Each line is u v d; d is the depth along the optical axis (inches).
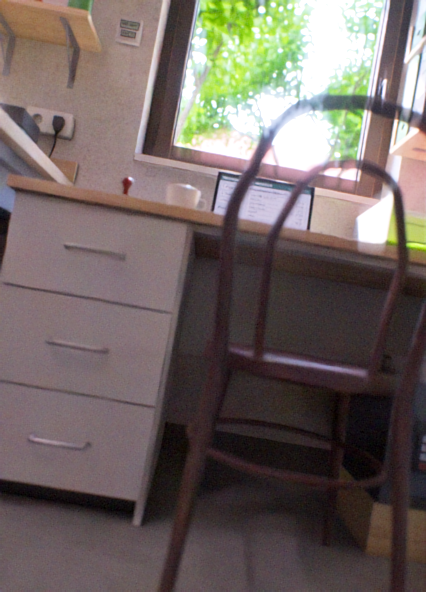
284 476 30.47
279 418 68.68
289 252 46.39
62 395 42.52
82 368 42.65
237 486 58.06
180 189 44.96
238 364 32.96
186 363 68.27
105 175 68.34
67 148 68.19
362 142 76.15
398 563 29.55
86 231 42.93
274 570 39.61
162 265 43.16
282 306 68.74
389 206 53.32
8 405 42.29
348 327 69.09
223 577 37.14
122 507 45.17
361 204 69.00
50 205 42.84
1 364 42.34
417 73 66.04
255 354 31.84
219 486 56.95
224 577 37.16
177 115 74.93
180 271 43.26
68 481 42.38
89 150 68.32
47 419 42.41
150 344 42.96
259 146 30.08
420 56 66.11
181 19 74.14
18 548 36.05
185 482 30.32
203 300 68.26
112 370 42.76
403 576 29.37
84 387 42.62
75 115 68.34
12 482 44.77
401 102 74.41
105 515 44.05
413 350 31.63
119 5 68.97
